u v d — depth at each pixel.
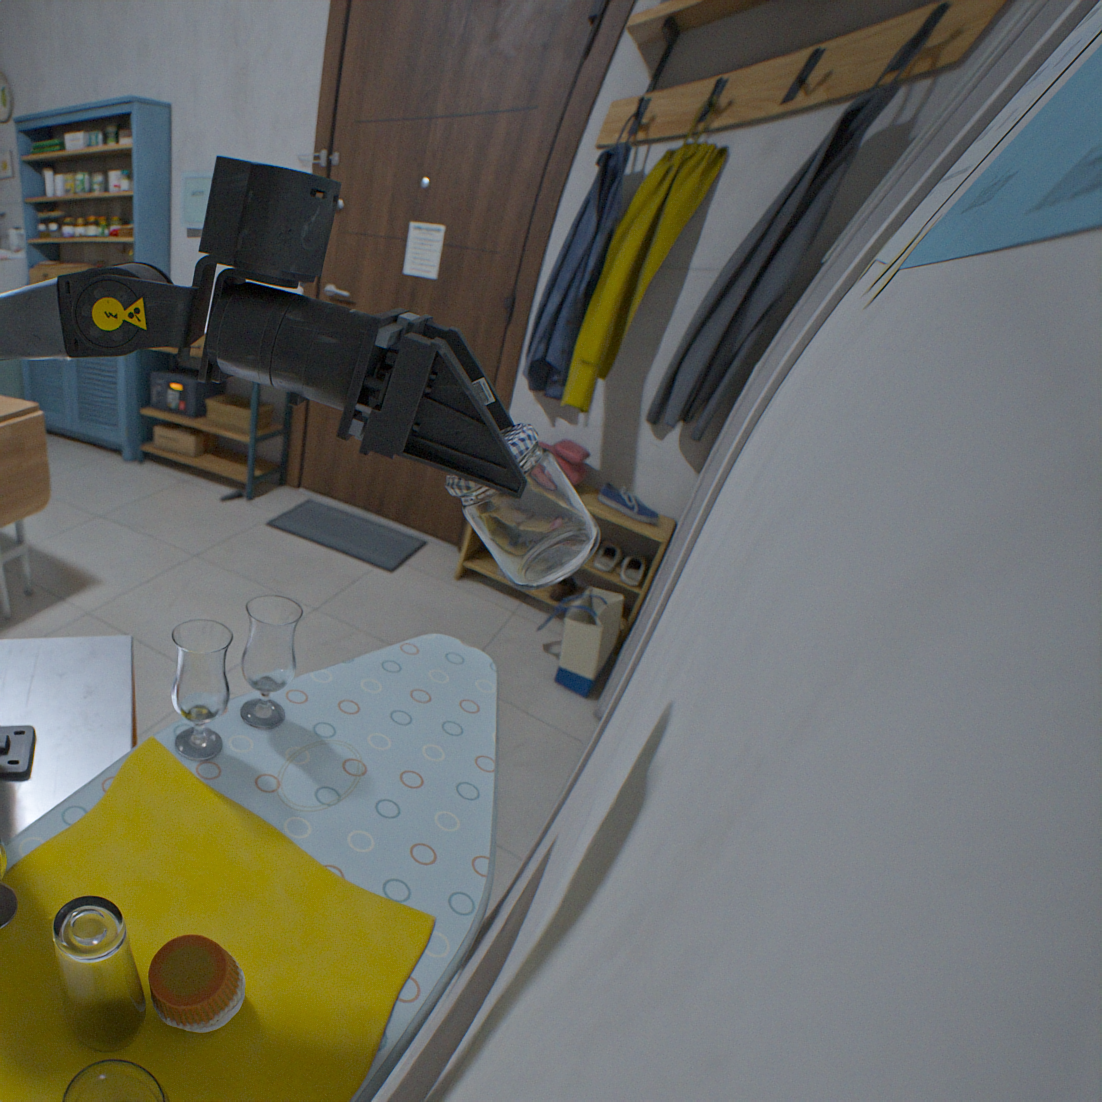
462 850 0.568
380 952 0.493
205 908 0.524
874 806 0.085
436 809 0.604
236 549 2.783
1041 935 0.057
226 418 3.150
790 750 0.126
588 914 0.279
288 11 2.047
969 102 1.011
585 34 1.638
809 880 0.091
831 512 0.188
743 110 1.524
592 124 1.699
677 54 1.561
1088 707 0.067
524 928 0.552
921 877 0.070
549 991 0.262
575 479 2.133
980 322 0.179
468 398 0.312
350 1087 0.414
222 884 0.541
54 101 2.863
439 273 2.229
